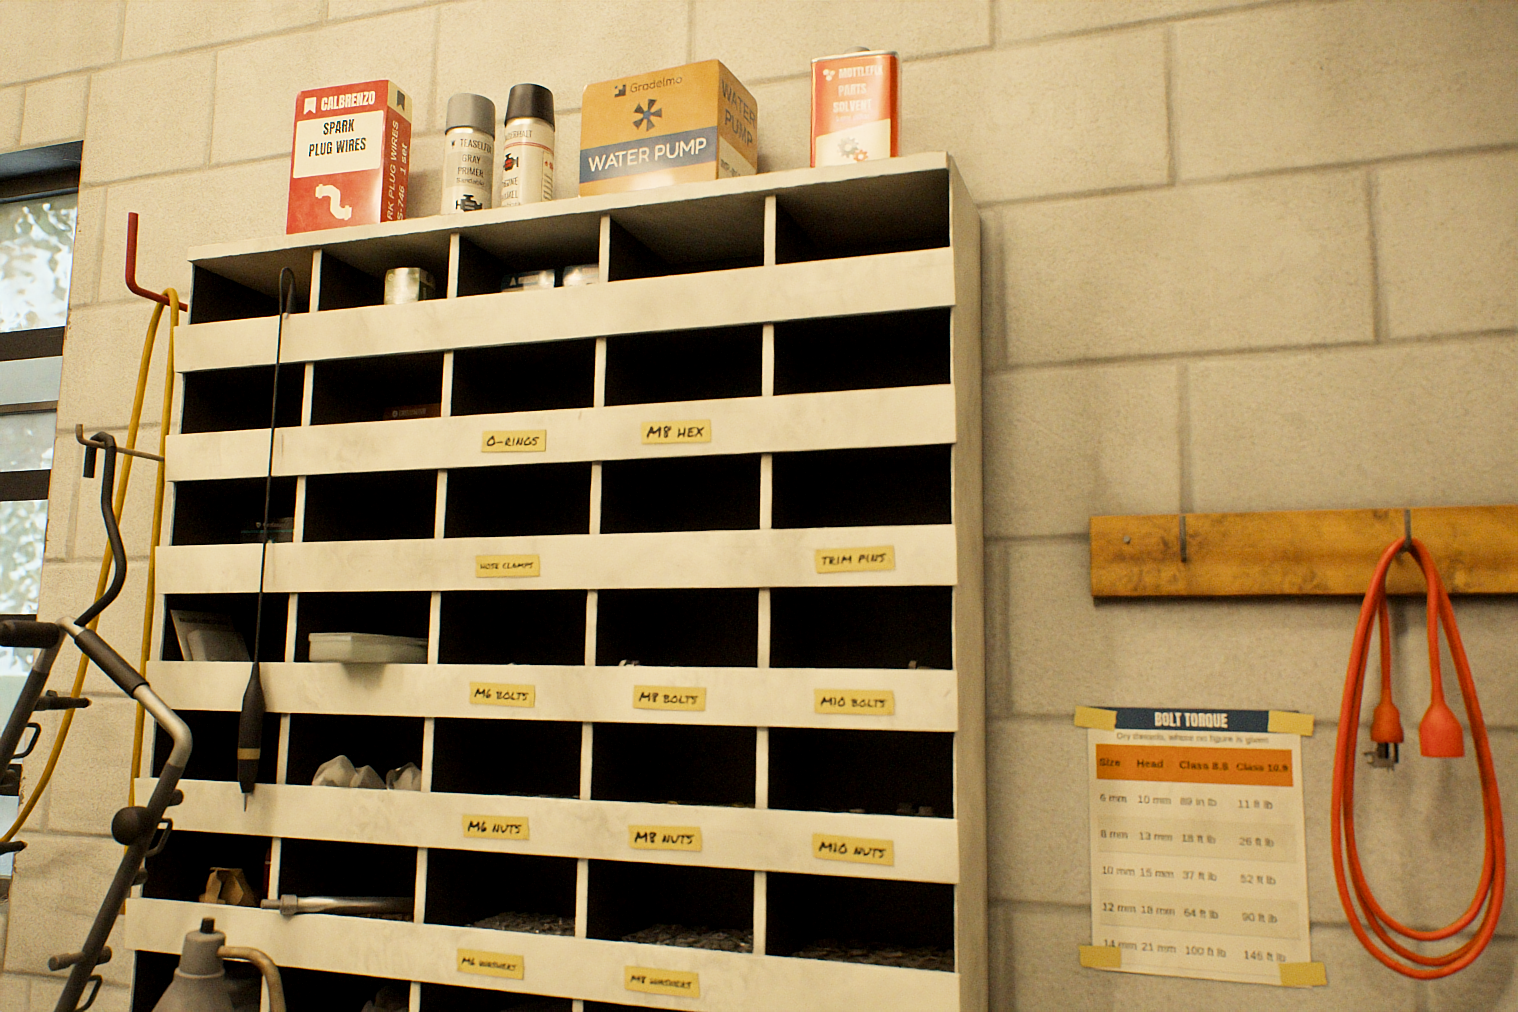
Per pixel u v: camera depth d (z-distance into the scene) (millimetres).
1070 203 1448
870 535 1259
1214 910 1290
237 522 1695
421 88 1787
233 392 1696
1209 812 1305
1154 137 1426
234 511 1690
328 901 1440
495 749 1548
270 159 1867
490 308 1451
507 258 1593
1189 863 1305
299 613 1513
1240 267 1374
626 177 1475
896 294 1290
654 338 1429
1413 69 1343
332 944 1404
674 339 1432
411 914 1513
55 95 2036
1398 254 1322
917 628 1432
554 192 1691
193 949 1256
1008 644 1401
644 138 1472
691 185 1389
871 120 1412
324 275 1577
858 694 1242
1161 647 1346
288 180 1846
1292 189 1367
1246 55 1404
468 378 1517
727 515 1531
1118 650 1360
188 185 1911
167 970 1555
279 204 1845
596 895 1355
